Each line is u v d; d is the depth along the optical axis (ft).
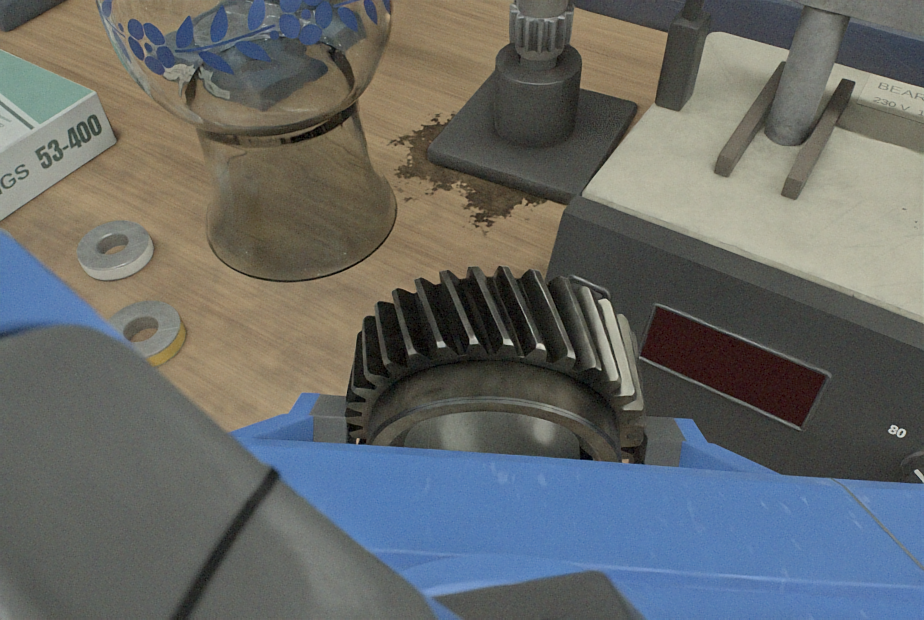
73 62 2.195
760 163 1.329
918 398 1.101
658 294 1.244
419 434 0.652
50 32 2.308
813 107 1.302
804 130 1.335
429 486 0.463
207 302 1.585
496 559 0.320
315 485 0.457
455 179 1.829
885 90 1.462
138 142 1.943
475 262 1.648
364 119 1.995
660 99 1.431
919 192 1.273
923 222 1.226
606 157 1.827
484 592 0.185
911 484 0.510
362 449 0.505
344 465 0.481
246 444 0.501
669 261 1.217
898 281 1.144
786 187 1.257
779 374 1.187
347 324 1.539
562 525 0.432
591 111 1.921
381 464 0.485
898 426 1.128
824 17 1.183
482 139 1.856
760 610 0.385
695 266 1.198
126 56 1.260
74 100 1.806
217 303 1.582
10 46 2.261
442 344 0.534
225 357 1.490
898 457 1.143
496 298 0.569
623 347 0.581
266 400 1.422
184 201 1.793
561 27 1.655
